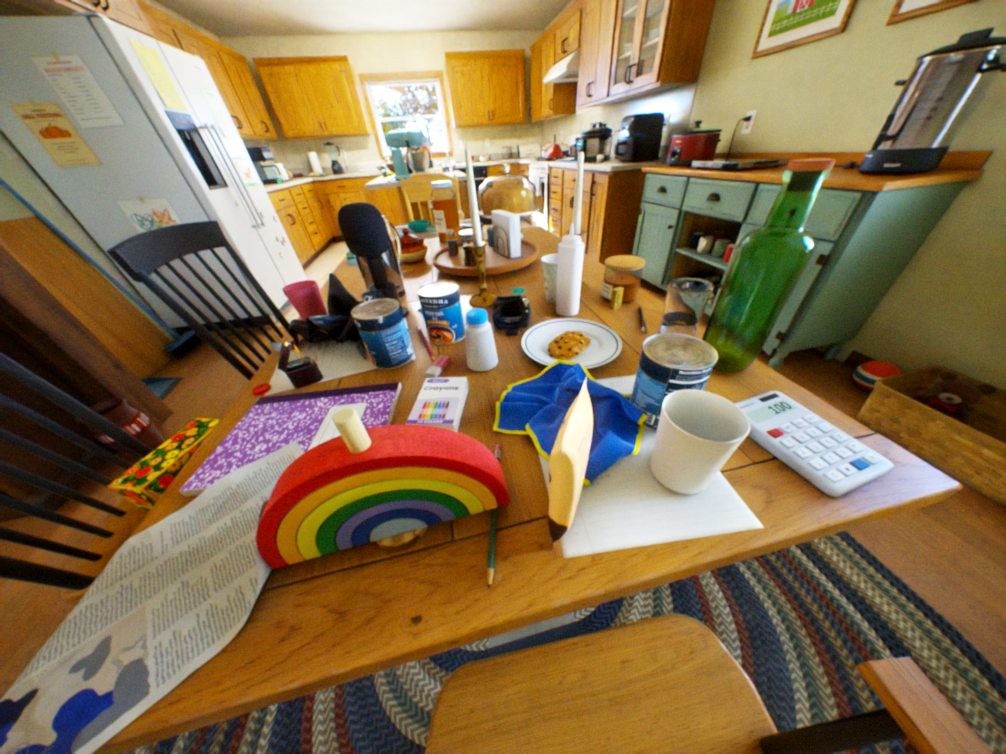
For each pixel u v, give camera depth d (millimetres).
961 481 1138
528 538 330
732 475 374
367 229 648
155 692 252
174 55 2012
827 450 377
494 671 468
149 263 849
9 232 1627
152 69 1815
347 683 803
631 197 2669
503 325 699
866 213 1207
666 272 2348
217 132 2195
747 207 1636
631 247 2939
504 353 629
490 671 468
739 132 2056
